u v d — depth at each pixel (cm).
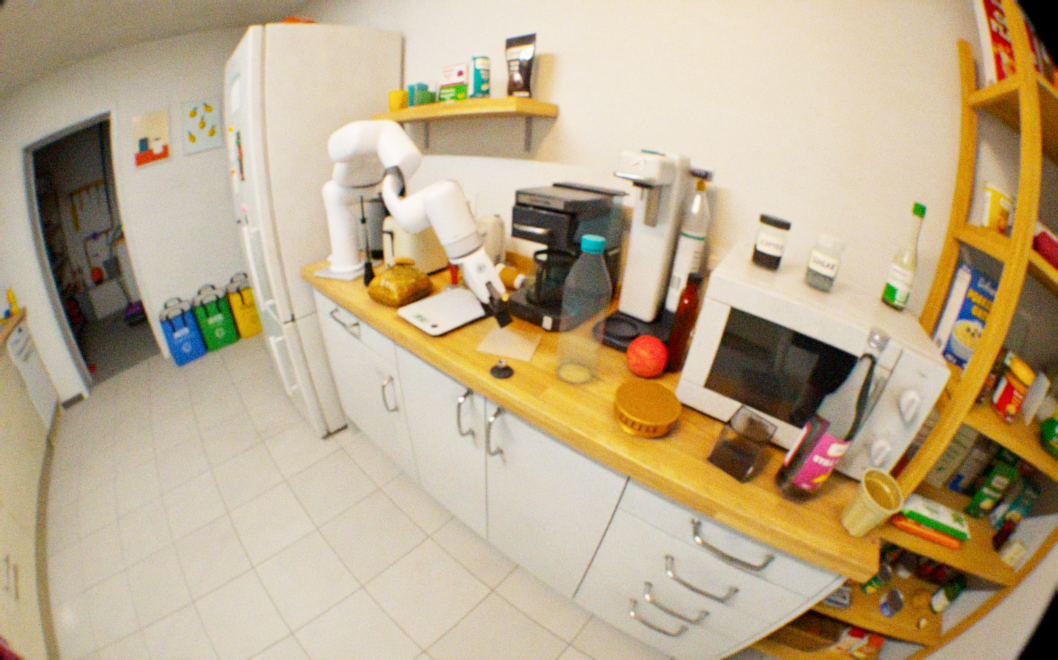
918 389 31.9
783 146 62.4
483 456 90.5
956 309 37.0
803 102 54.5
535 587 109.9
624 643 88.8
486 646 89.5
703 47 63.6
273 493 133.4
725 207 78.0
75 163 187.0
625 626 80.7
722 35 59.0
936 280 42.7
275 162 105.5
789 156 62.4
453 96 104.8
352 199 109.6
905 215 46.7
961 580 26.7
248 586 92.5
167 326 188.7
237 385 195.8
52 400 115.6
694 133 75.5
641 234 81.1
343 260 116.2
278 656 72.4
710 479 49.1
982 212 29.3
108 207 247.0
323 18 152.9
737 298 50.5
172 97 149.5
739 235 78.2
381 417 129.8
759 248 55.2
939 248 42.0
